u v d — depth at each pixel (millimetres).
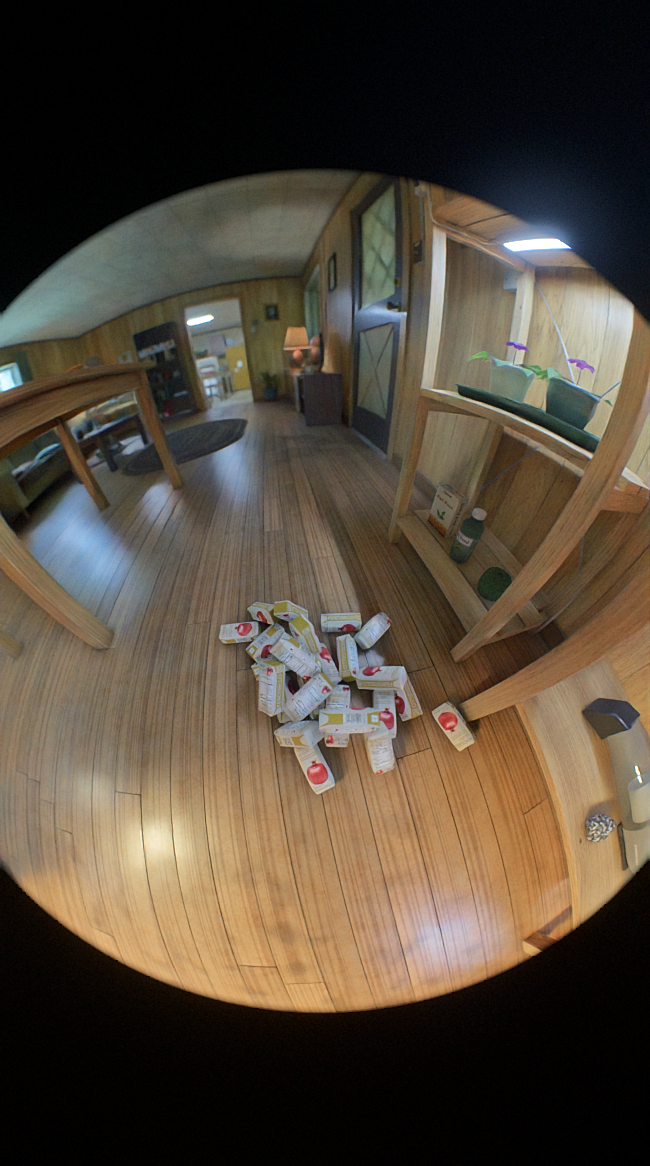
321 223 723
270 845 311
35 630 608
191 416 3432
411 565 774
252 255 1269
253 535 904
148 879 218
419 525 724
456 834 301
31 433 546
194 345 5279
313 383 1766
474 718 413
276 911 215
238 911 207
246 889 245
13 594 746
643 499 190
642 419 83
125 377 640
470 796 347
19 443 491
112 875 195
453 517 620
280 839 320
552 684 234
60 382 300
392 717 437
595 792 166
